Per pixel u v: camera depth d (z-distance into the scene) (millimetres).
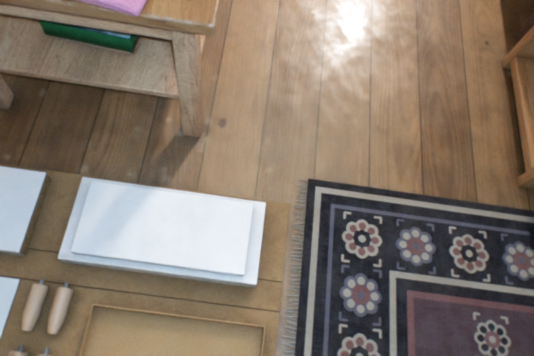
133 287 981
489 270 1079
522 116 1218
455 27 1396
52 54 1032
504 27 1417
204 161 1126
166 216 997
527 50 1273
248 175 1123
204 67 1240
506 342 1014
